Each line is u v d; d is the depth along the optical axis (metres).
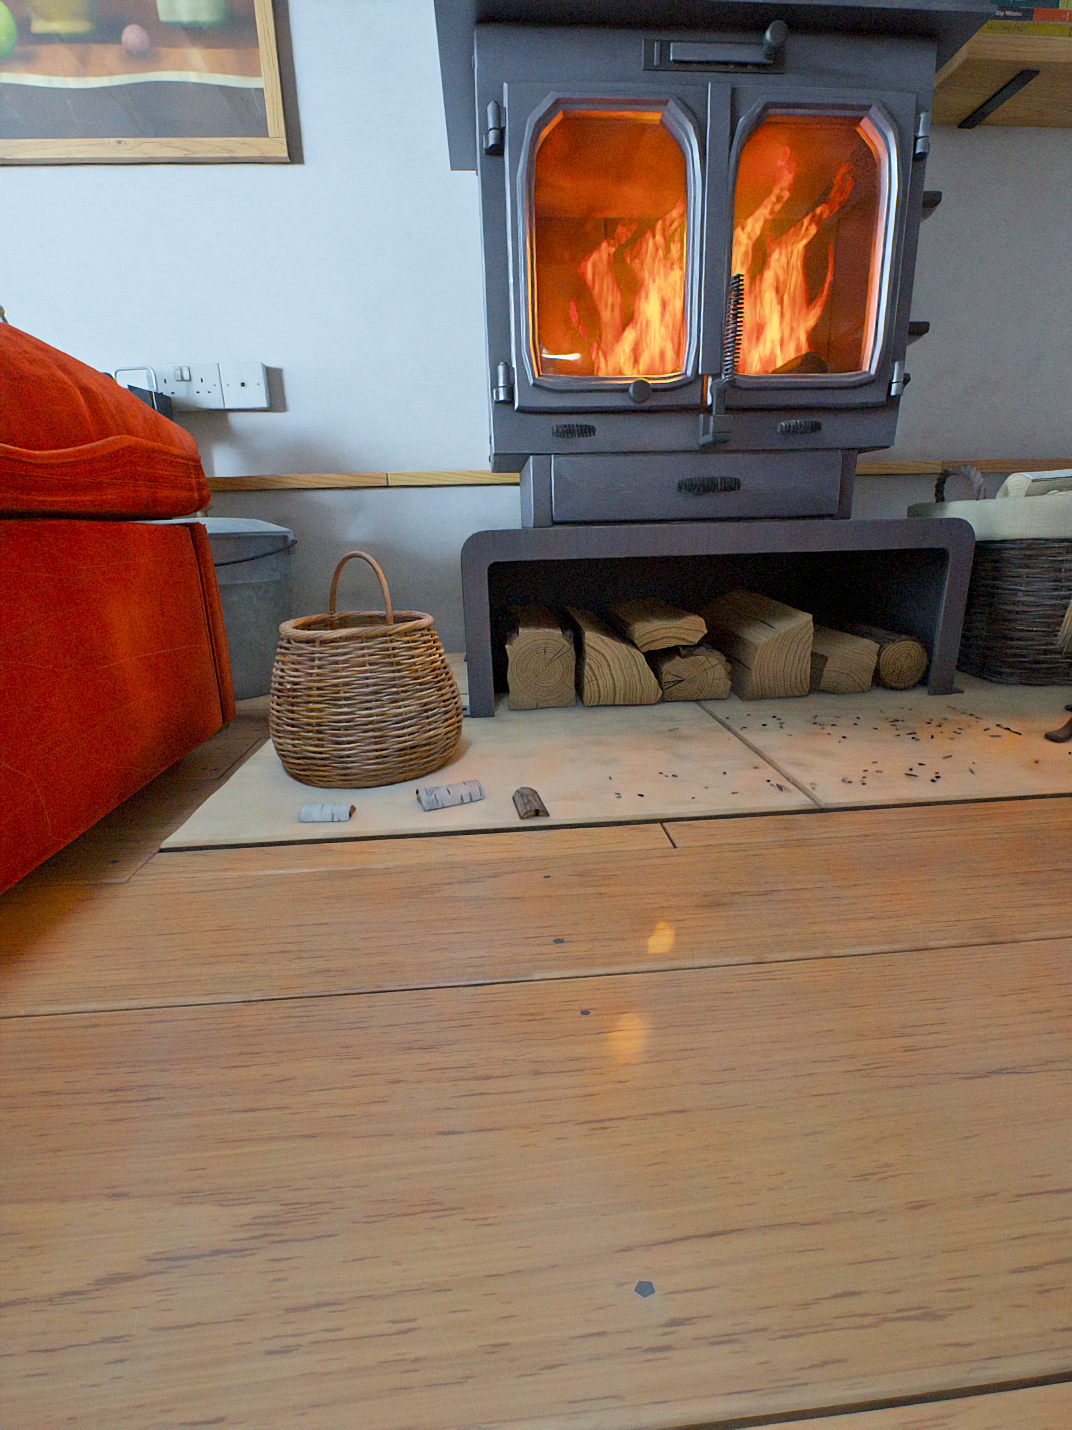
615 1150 0.269
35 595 0.447
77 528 0.498
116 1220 0.245
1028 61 1.085
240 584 0.971
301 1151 0.272
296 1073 0.312
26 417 0.430
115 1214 0.247
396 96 1.186
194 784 0.683
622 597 1.278
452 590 1.306
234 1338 0.208
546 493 0.922
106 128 1.149
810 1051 0.316
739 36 0.784
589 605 1.278
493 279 0.838
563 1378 0.196
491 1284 0.221
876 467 1.279
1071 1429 0.179
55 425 0.458
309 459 1.350
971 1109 0.281
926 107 0.819
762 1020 0.337
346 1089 0.302
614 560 1.257
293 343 1.288
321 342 1.291
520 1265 0.227
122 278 1.234
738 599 1.112
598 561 1.255
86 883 0.493
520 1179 0.258
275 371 1.300
